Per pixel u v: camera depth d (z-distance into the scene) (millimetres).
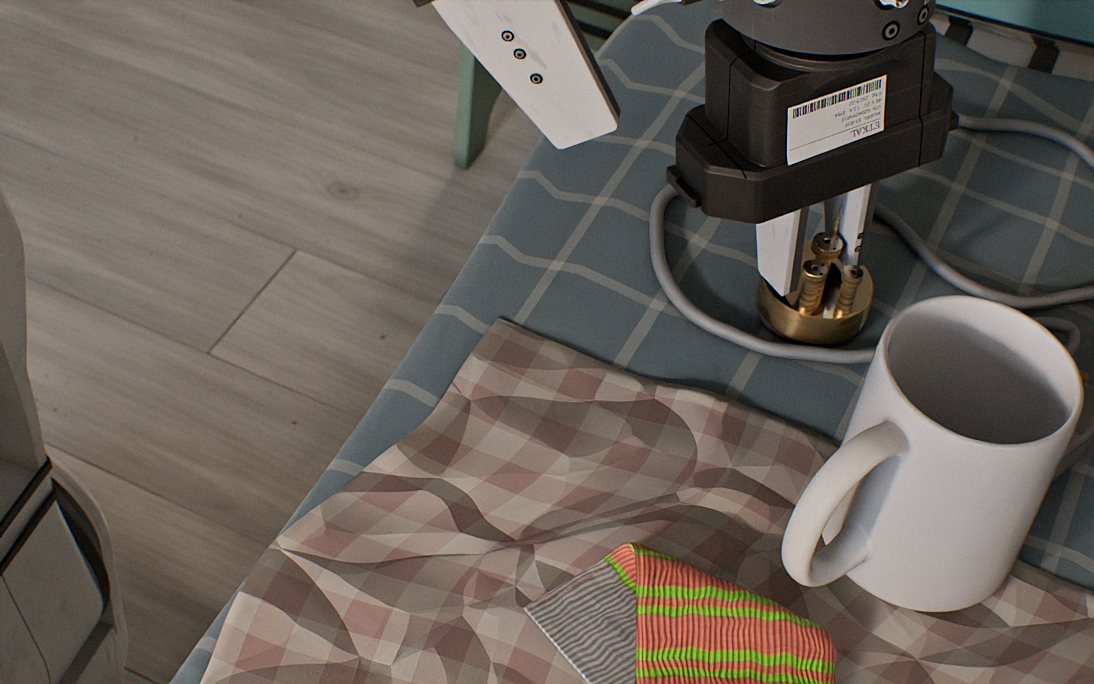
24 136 2145
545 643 660
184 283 1992
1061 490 733
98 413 1850
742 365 767
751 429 740
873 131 701
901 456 630
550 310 780
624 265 803
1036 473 629
